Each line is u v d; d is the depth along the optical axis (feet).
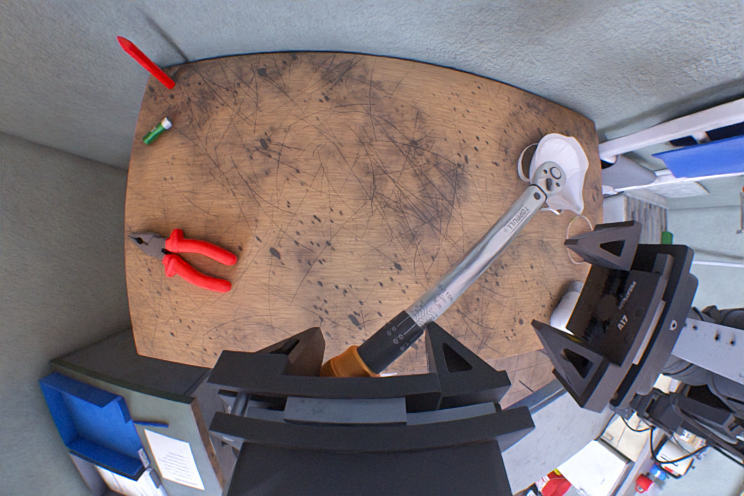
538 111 1.051
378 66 0.918
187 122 0.804
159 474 1.199
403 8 0.647
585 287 0.467
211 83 0.810
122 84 0.772
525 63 0.840
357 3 0.628
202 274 0.810
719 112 0.395
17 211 0.799
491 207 1.019
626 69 0.632
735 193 1.298
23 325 0.808
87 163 1.531
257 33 0.726
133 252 0.787
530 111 1.042
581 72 0.775
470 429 0.170
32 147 0.857
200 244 0.778
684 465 1.338
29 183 0.889
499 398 0.292
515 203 0.458
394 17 0.695
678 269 0.242
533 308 1.083
